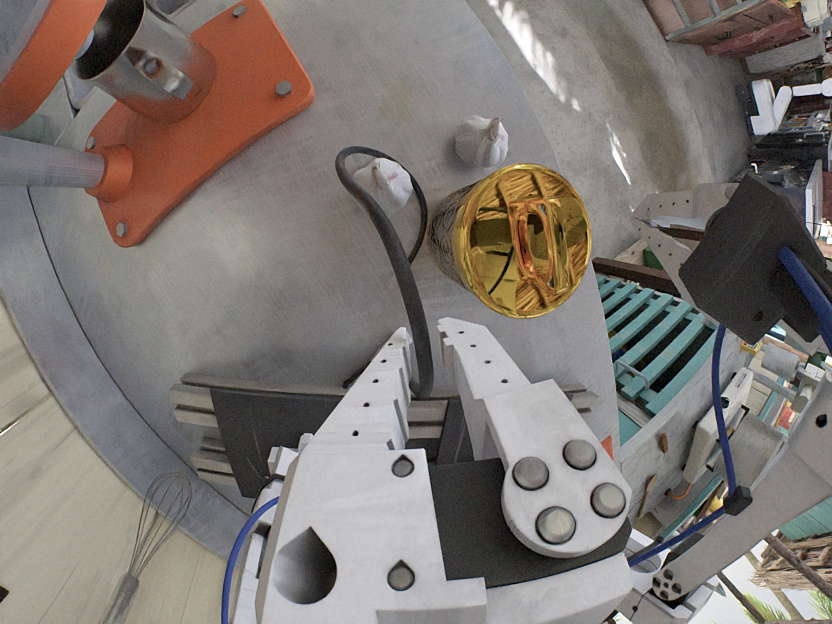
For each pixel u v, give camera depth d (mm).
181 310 230
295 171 218
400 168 209
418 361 104
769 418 696
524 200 156
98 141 133
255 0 131
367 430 65
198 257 220
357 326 274
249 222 223
